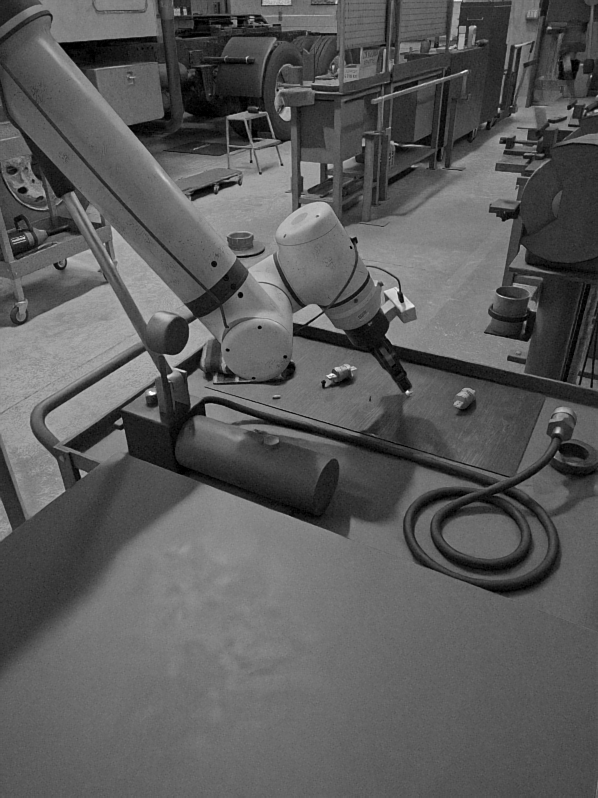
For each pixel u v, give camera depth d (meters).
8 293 3.585
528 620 0.562
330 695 0.504
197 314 0.846
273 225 4.608
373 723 0.484
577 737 0.472
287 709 0.495
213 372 1.254
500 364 2.784
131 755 0.466
